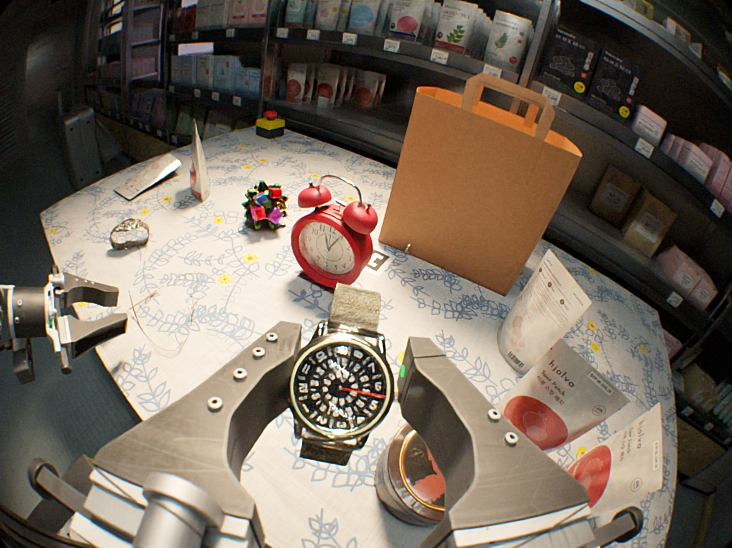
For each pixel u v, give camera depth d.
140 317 0.361
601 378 0.223
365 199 0.702
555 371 0.257
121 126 1.899
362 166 0.847
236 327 0.388
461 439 0.082
